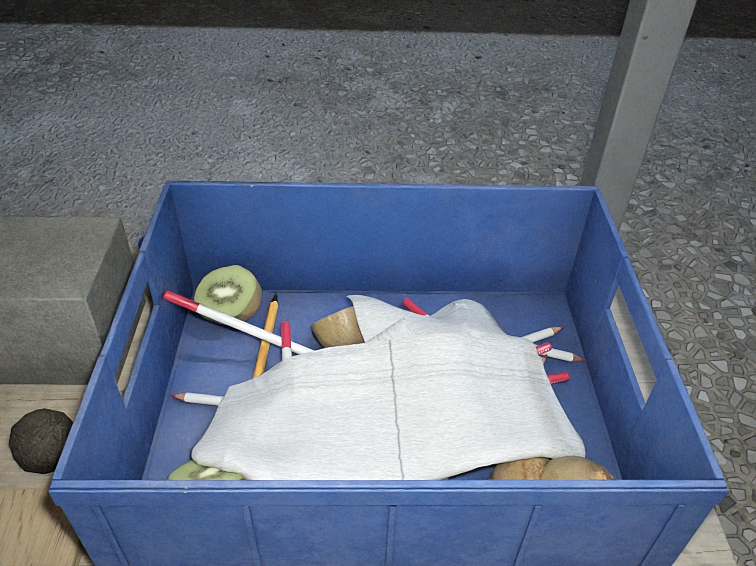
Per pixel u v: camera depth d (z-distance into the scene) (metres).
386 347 0.512
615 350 0.515
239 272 0.587
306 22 1.622
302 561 0.414
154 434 0.515
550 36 1.604
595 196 0.562
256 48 1.508
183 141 1.216
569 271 0.627
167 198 0.545
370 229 0.588
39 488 0.480
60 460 0.363
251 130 1.251
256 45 1.520
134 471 0.471
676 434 0.414
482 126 1.287
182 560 0.410
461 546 0.405
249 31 1.574
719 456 0.761
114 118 1.268
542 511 0.378
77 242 0.541
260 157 1.186
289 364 0.517
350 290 0.638
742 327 0.915
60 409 0.544
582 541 0.403
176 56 1.467
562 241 0.602
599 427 0.532
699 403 0.819
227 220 0.579
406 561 0.417
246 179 1.135
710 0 1.808
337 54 1.498
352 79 1.412
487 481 0.361
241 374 0.560
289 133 1.247
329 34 1.575
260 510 0.371
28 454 0.486
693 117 1.337
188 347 0.580
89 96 1.327
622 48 0.585
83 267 0.520
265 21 1.619
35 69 1.403
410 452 0.471
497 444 0.465
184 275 0.599
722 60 1.534
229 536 0.391
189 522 0.379
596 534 0.397
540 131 1.279
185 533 0.387
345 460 0.460
